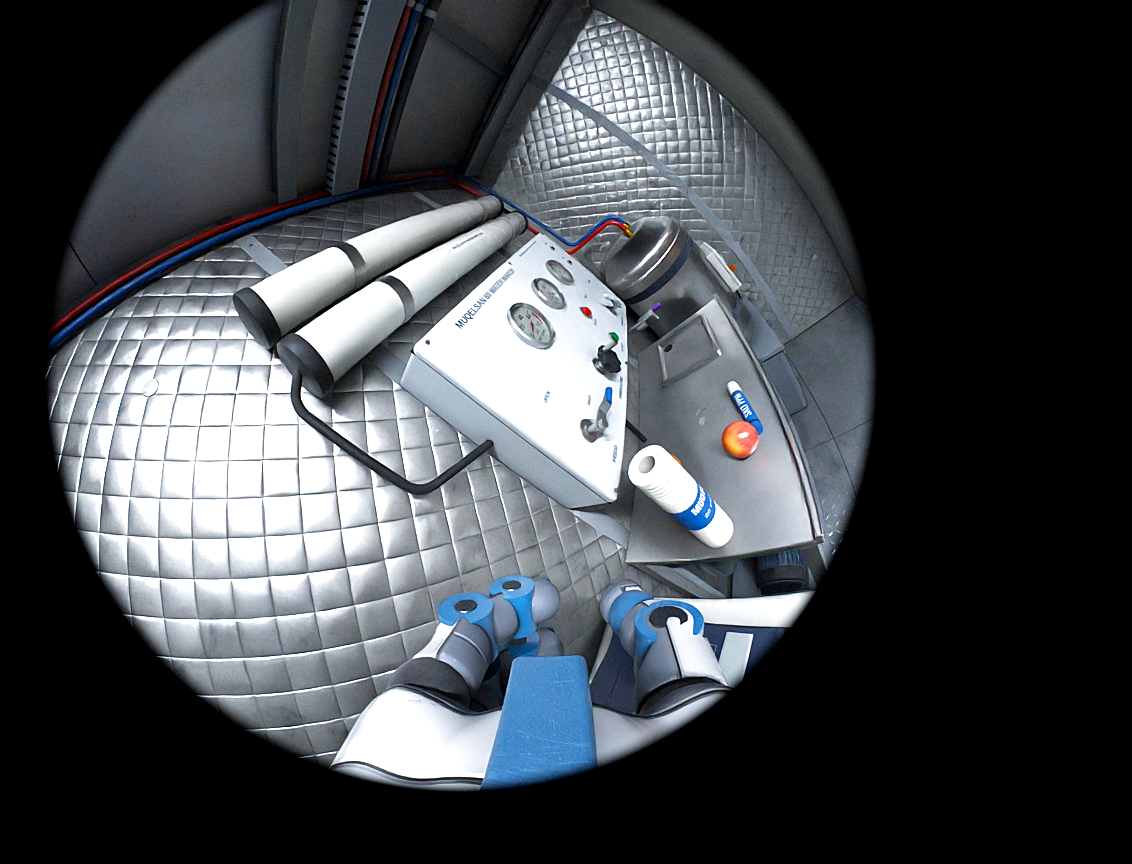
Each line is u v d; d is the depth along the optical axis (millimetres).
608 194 980
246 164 397
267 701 131
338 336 310
